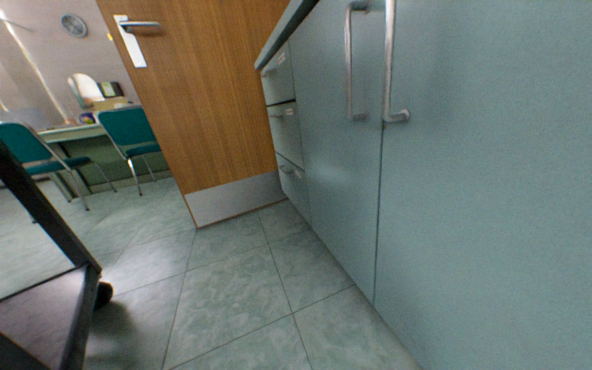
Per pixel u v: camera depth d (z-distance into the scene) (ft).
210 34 2.989
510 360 0.717
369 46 0.945
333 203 1.840
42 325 1.656
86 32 10.702
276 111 2.902
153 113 3.012
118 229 4.450
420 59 0.735
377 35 0.886
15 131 4.711
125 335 2.121
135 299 2.551
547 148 0.497
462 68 0.620
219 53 3.116
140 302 2.496
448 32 0.629
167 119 3.113
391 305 1.368
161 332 2.095
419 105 0.786
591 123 0.427
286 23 1.604
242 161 3.854
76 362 1.398
